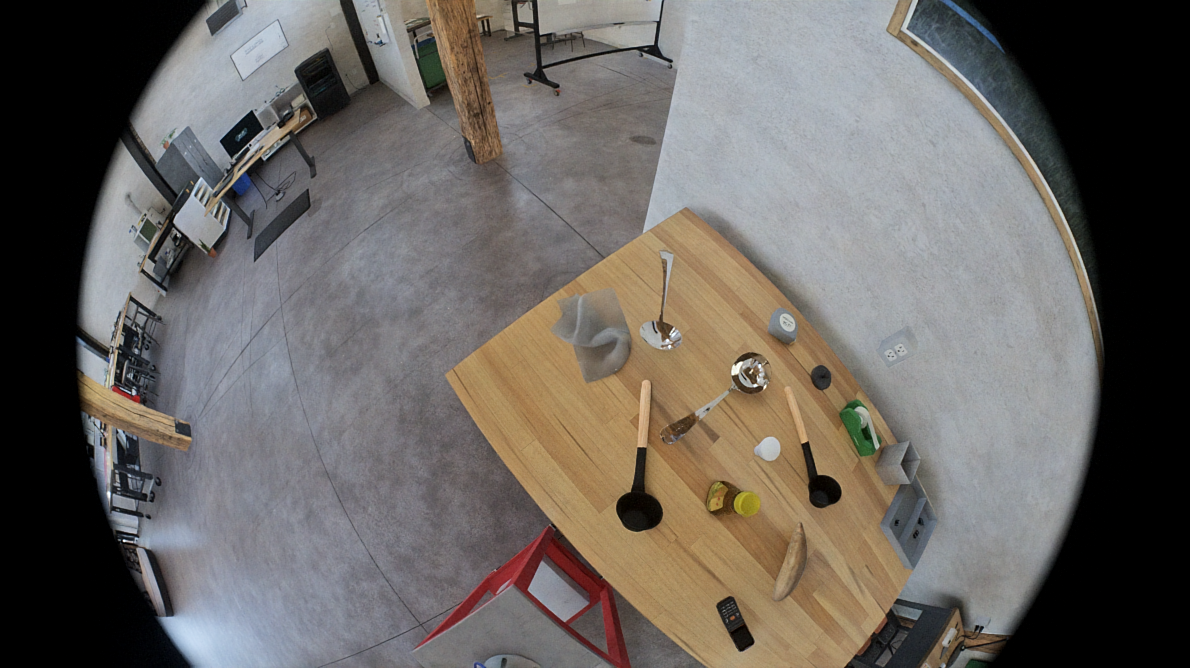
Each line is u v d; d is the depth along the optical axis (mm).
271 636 731
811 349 706
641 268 777
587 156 2238
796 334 680
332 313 1717
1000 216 179
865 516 537
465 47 1299
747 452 616
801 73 386
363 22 2042
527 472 600
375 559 1191
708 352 699
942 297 393
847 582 472
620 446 623
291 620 874
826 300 724
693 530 557
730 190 782
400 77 2461
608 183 2116
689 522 564
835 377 678
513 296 1763
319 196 2200
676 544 547
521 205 2025
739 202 785
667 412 649
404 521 1293
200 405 1364
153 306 1789
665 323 713
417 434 1468
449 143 2357
